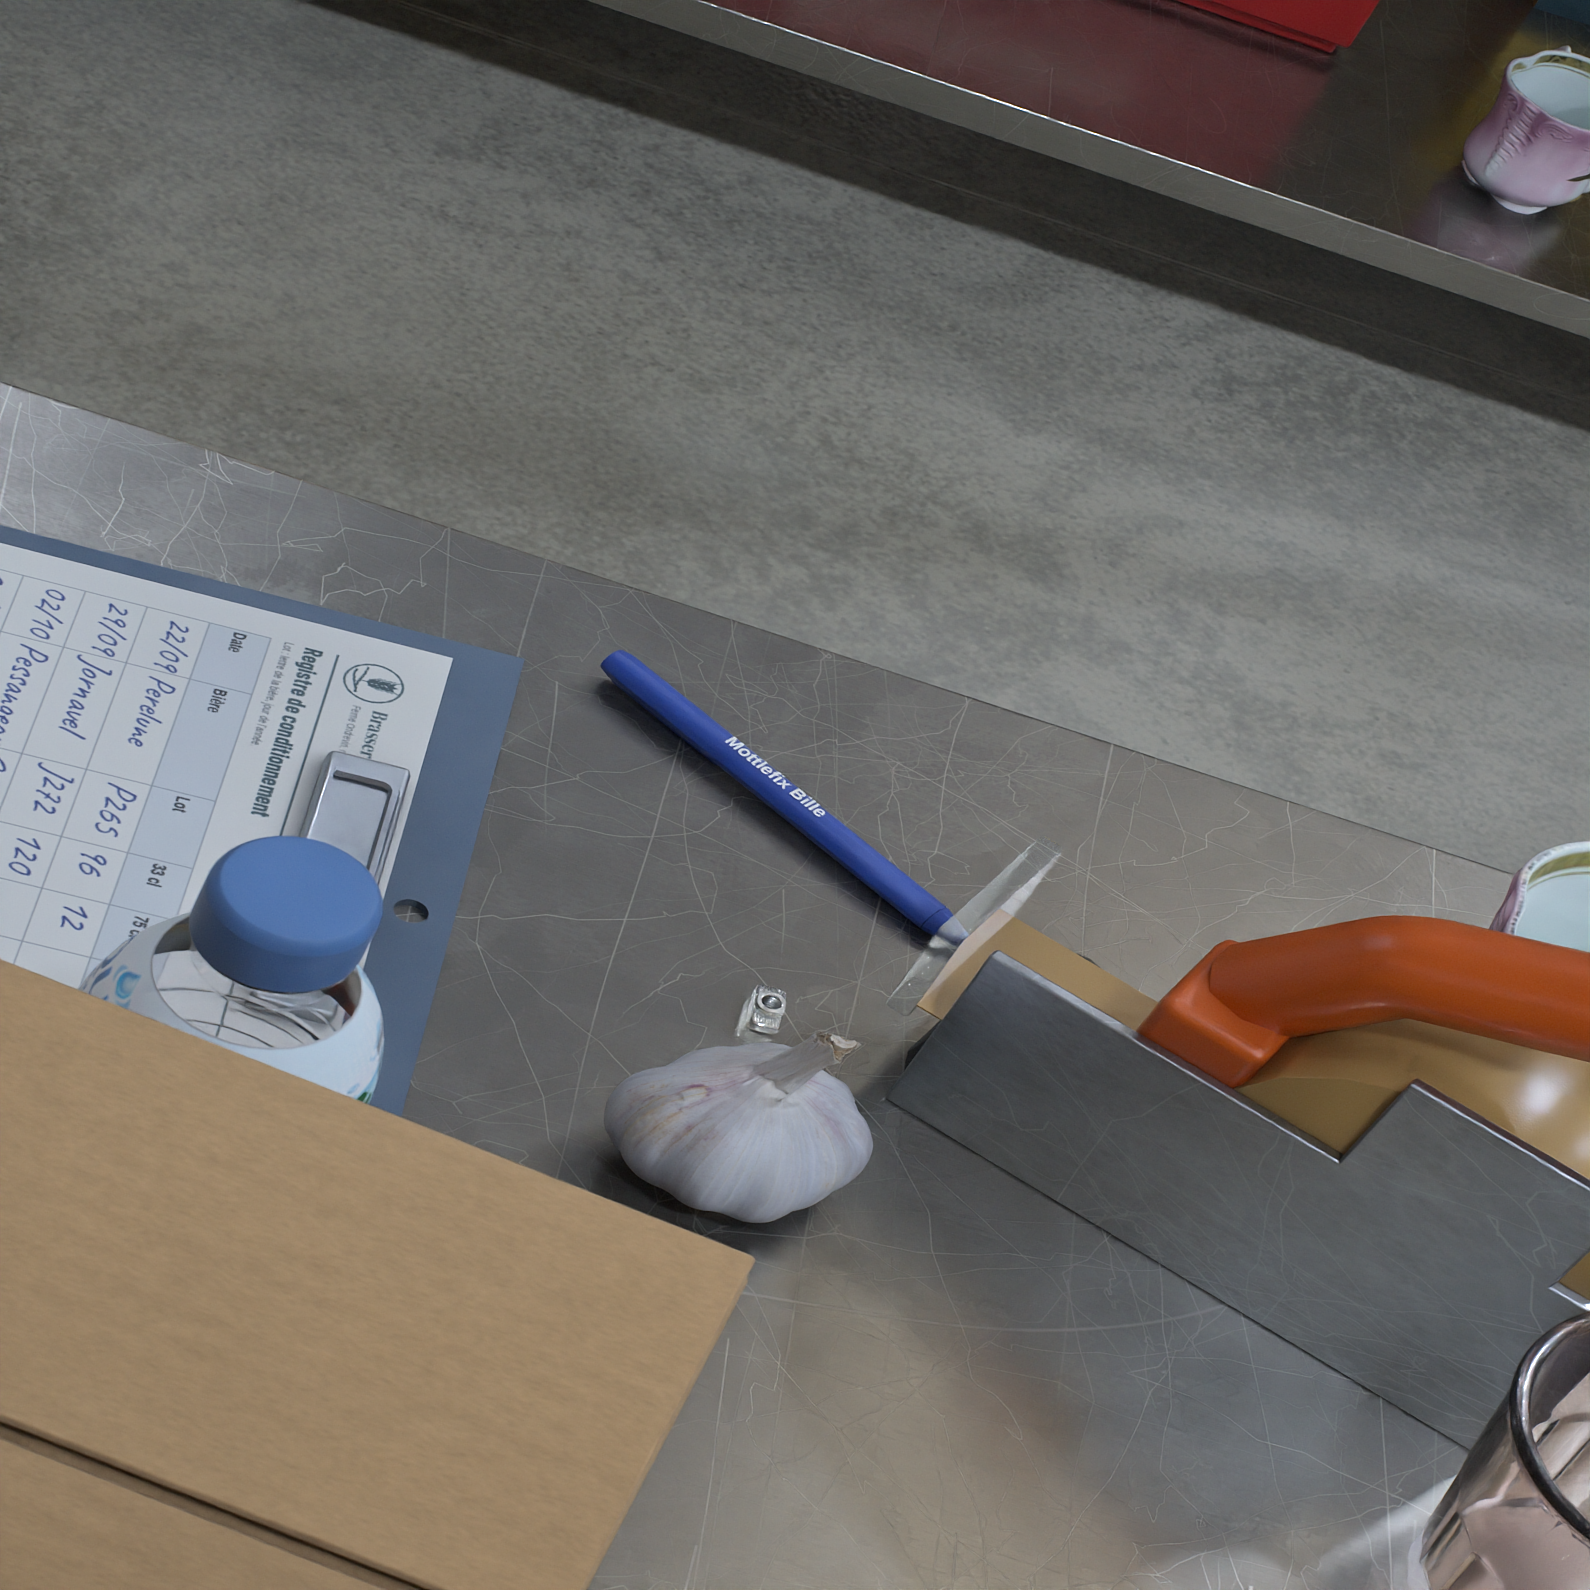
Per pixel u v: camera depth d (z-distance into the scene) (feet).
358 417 7.845
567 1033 3.565
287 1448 2.275
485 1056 3.522
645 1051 3.576
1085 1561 3.333
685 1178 3.378
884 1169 3.560
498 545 3.965
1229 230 9.065
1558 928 3.766
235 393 7.794
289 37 8.594
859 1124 3.439
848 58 8.036
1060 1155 3.549
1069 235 8.886
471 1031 3.536
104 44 8.406
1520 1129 3.316
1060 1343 3.482
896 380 8.379
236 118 8.361
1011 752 3.967
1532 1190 3.299
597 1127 3.503
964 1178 3.579
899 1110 3.612
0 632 3.687
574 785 3.773
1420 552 8.474
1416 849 4.035
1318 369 8.807
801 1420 3.351
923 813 3.876
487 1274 2.396
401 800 3.658
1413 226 8.150
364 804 3.640
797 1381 3.377
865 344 8.431
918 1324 3.453
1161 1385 3.482
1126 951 3.826
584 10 8.953
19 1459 2.222
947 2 8.230
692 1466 3.289
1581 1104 3.361
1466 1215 3.353
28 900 3.483
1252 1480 3.439
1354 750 7.993
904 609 7.907
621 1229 2.446
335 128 8.429
